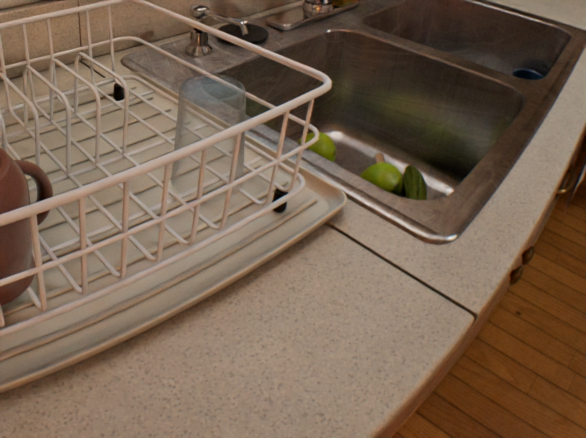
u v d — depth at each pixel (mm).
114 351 299
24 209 264
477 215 358
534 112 488
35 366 285
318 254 363
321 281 334
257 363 274
